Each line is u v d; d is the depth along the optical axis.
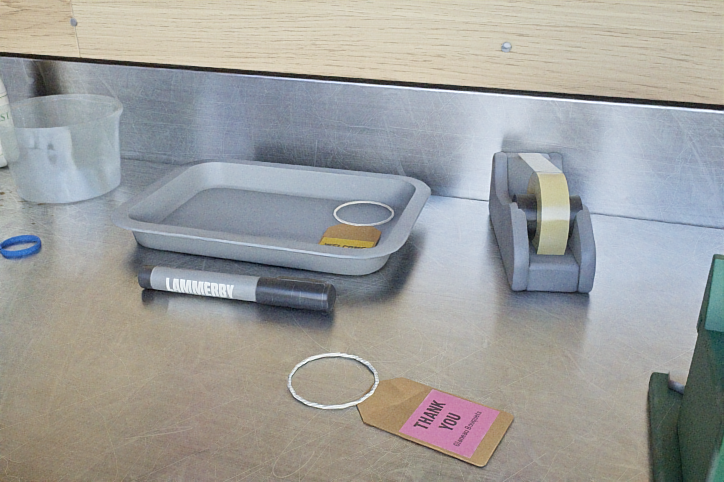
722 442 0.266
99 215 0.631
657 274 0.532
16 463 0.356
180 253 0.564
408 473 0.349
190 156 0.743
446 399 0.398
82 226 0.610
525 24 0.581
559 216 0.498
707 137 0.581
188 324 0.471
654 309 0.487
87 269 0.540
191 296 0.504
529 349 0.445
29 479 0.346
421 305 0.492
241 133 0.713
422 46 0.615
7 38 0.745
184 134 0.735
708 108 0.573
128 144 0.762
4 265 0.546
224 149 0.727
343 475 0.348
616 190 0.621
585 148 0.615
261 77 0.681
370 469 0.352
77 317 0.479
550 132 0.618
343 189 0.655
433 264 0.547
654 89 0.571
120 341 0.453
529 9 0.576
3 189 0.688
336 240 0.573
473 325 0.469
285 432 0.376
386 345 0.449
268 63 0.665
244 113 0.703
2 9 0.732
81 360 0.434
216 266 0.544
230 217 0.622
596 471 0.350
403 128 0.658
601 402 0.398
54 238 0.589
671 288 0.513
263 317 0.478
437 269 0.540
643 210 0.621
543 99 0.608
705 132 0.580
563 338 0.456
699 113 0.575
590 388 0.409
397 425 0.379
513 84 0.604
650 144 0.597
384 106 0.655
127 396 0.403
